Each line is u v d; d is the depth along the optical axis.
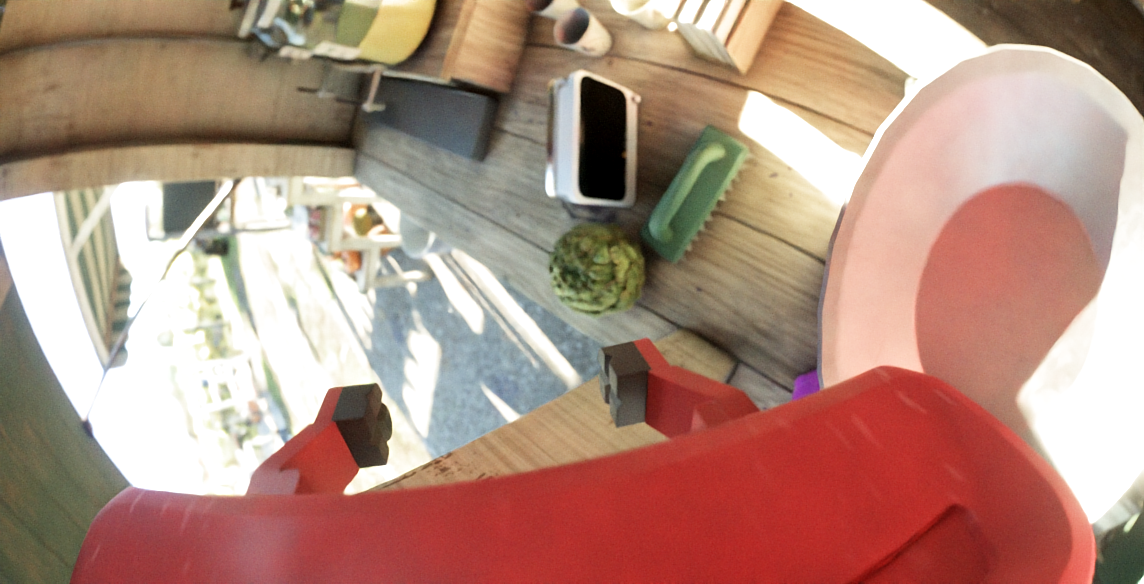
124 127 0.490
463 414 2.343
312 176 0.940
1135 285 0.061
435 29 0.540
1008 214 0.133
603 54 0.541
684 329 0.536
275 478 0.066
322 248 1.732
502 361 2.068
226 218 2.965
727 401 0.084
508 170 0.682
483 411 2.224
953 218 0.156
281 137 0.876
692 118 0.487
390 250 2.428
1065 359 0.111
